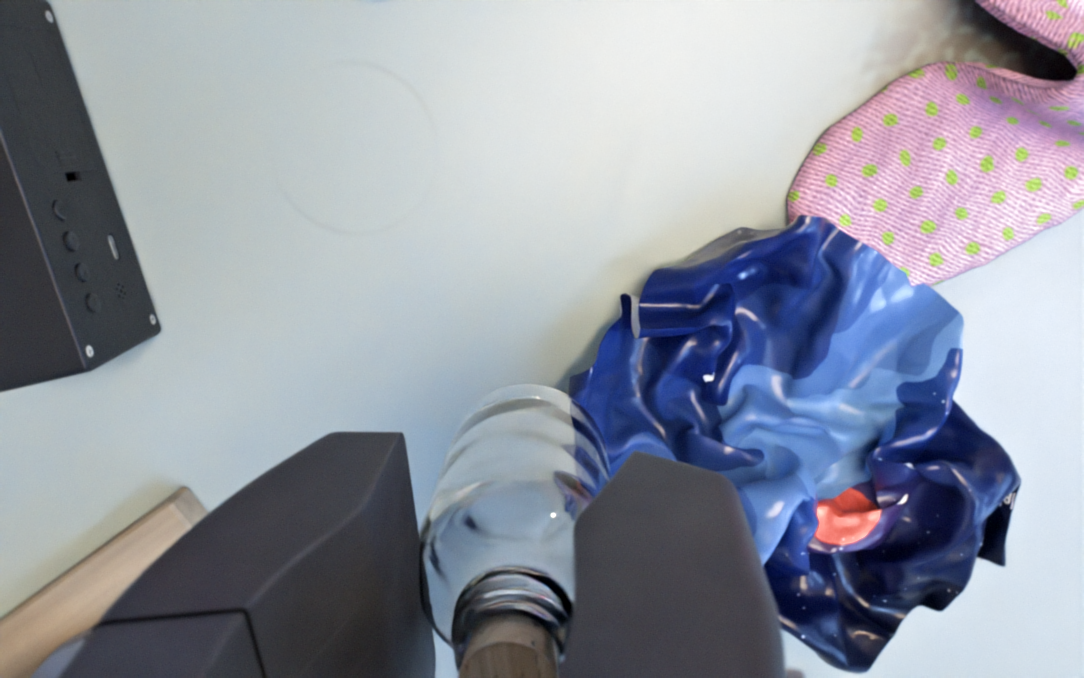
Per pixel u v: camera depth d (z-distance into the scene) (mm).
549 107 340
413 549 163
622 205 347
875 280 334
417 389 367
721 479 139
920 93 325
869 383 355
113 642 105
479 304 358
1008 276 348
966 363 356
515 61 336
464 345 362
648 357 358
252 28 337
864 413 360
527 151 344
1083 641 381
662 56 334
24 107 305
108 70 342
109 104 345
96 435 376
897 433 341
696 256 338
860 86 334
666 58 334
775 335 355
